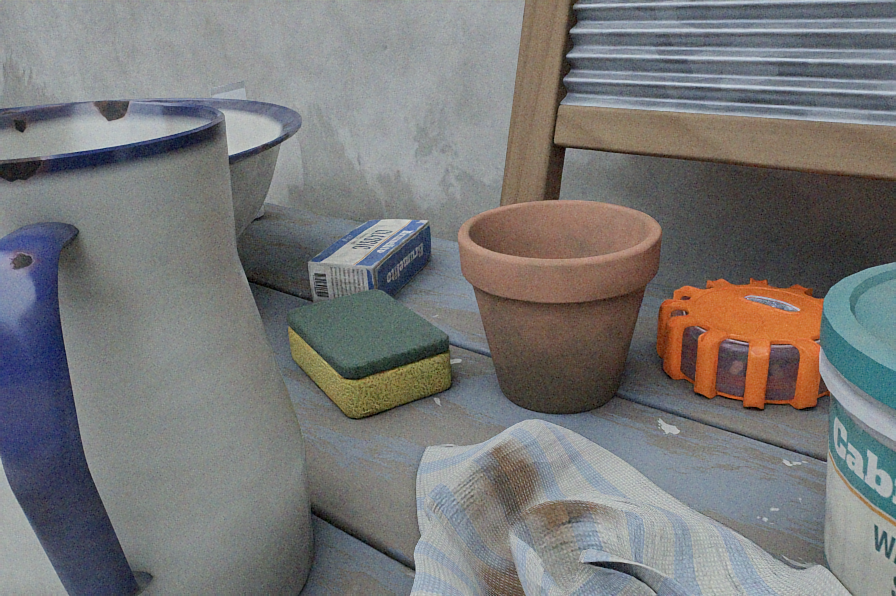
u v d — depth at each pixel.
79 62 1.056
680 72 0.428
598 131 0.450
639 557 0.276
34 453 0.172
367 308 0.469
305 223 0.755
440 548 0.249
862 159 0.366
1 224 0.202
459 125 0.676
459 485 0.297
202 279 0.240
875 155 0.363
